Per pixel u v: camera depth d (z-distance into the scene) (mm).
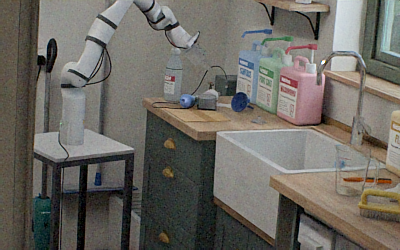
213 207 4156
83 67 4014
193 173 4153
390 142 3614
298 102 4231
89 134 4287
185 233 4250
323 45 4375
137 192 5212
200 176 4098
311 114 4266
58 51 4907
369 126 3917
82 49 4955
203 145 4069
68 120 4067
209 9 5180
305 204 3267
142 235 4722
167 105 4471
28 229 1500
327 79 4354
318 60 4418
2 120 1459
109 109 5091
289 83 4283
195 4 5142
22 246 1520
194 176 4145
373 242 2909
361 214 3123
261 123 4246
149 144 4602
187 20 5145
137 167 5233
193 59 4365
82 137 4110
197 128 4085
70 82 4025
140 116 5170
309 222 3354
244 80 4672
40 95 4925
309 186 3386
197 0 5141
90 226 5206
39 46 4862
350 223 3028
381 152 3877
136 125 5173
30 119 1461
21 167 1489
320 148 4114
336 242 3223
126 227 4173
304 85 4215
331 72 4291
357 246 3115
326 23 4345
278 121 4320
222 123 4205
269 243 3730
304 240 3335
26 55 1450
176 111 4350
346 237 3172
